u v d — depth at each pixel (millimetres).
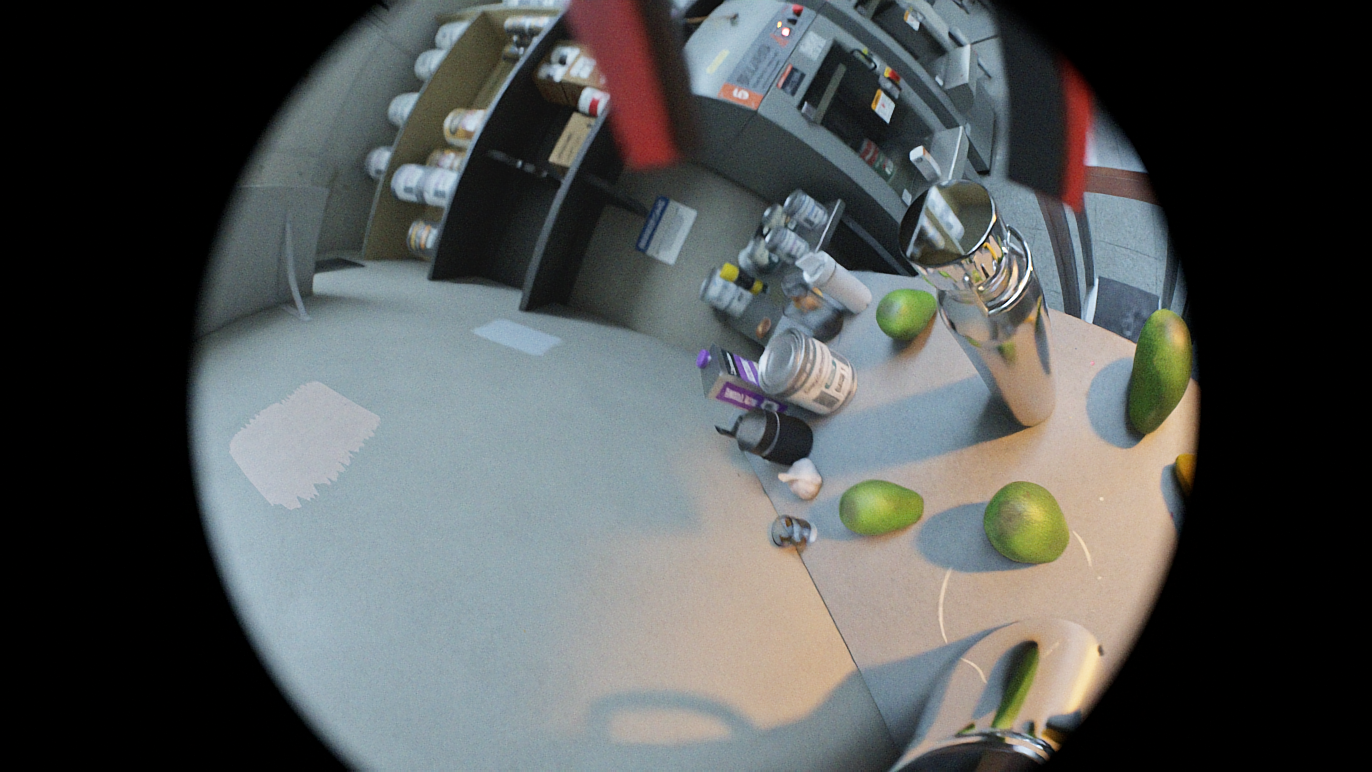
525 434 379
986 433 196
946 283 92
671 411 692
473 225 869
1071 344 110
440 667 92
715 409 842
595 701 131
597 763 83
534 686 121
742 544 373
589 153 731
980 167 666
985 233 62
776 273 1040
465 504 231
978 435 204
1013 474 155
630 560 278
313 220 183
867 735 124
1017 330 82
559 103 765
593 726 110
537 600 189
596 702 130
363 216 630
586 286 1253
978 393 214
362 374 262
